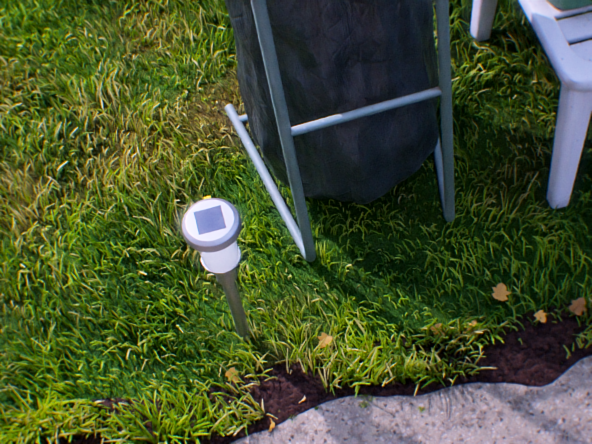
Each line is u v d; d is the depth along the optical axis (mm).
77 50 2287
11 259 1995
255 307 1911
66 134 2163
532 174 1981
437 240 1934
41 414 1790
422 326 1851
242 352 1825
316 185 1844
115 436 1805
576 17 1704
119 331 1898
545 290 1855
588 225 1911
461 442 1728
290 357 1821
